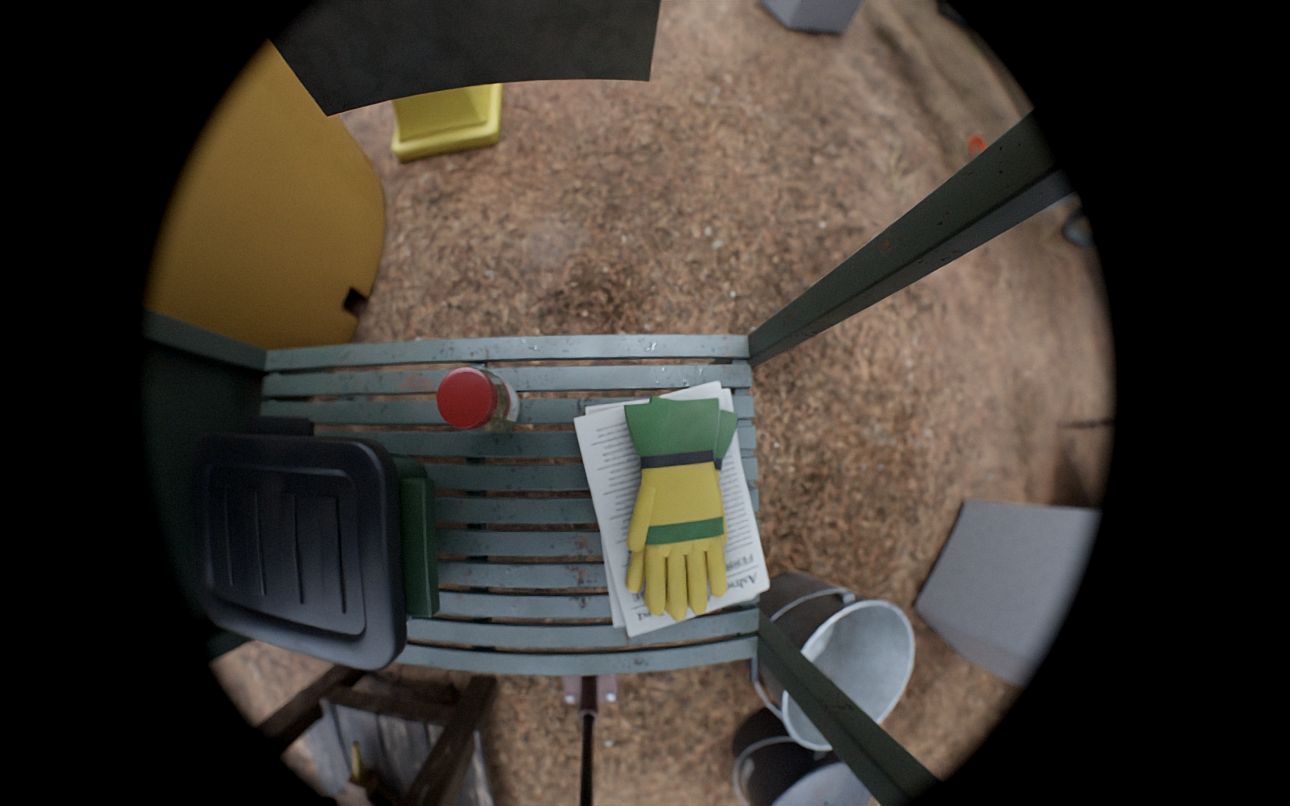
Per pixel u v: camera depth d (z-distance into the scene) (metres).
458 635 0.390
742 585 0.406
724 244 0.795
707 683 0.644
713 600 0.401
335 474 0.285
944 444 0.765
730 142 0.850
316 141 0.462
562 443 0.438
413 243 0.744
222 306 0.365
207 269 0.318
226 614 0.240
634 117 0.840
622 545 0.404
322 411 0.419
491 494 0.677
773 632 0.418
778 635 0.408
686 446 0.396
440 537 0.409
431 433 0.428
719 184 0.822
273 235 0.414
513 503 0.423
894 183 0.886
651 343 0.465
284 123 0.373
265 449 0.275
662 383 0.458
